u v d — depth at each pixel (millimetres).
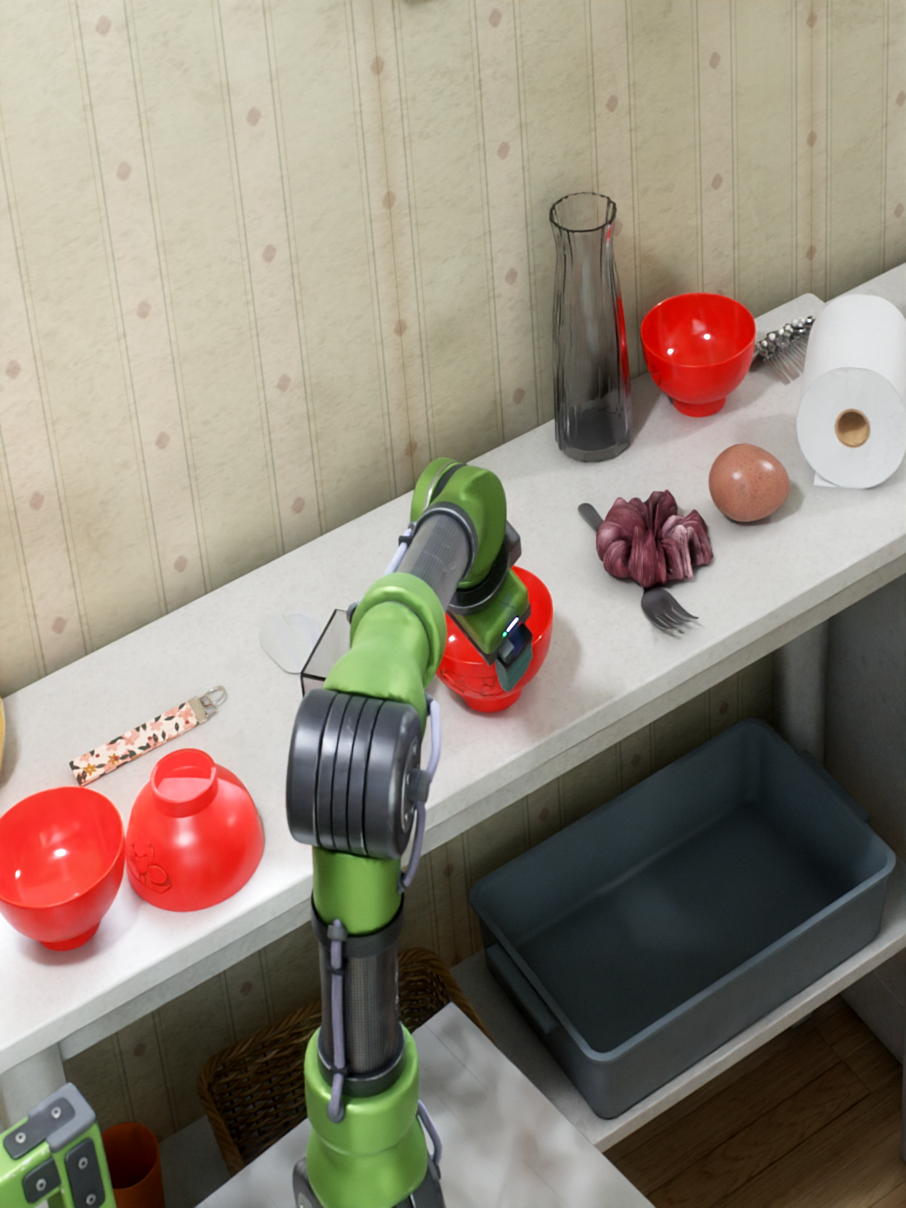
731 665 1994
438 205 2022
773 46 2172
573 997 2296
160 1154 2197
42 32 1737
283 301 1969
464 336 2099
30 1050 1658
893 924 2329
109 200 1831
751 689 2532
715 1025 2206
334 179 1948
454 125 1997
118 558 1977
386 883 1277
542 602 1878
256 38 1849
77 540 1945
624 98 2094
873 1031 2679
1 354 1830
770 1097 2625
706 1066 2215
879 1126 2576
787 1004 2264
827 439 2031
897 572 2076
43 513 1914
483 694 1830
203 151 1863
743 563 1984
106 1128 2239
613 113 2094
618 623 1939
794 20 2174
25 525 1909
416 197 2005
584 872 2381
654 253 2192
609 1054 2121
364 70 1921
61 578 1951
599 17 2040
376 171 1970
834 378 1999
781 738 2424
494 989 2319
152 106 1819
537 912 2361
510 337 2131
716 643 1911
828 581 1962
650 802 2401
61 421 1889
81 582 1965
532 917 2360
